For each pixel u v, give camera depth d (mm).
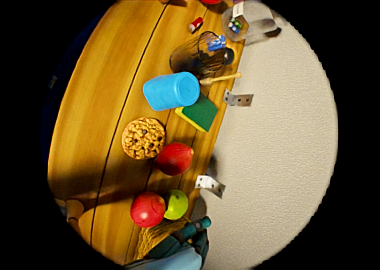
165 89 196
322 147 224
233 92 431
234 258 284
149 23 229
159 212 235
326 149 217
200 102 301
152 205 233
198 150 370
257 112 352
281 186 265
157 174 301
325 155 216
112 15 187
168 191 306
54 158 176
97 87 201
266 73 357
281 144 288
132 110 243
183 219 324
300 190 235
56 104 686
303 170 242
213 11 316
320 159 222
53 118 687
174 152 246
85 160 207
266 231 257
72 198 198
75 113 188
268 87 344
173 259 108
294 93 290
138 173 272
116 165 242
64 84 695
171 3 245
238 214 316
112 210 248
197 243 136
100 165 224
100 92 205
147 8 219
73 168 197
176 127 311
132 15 207
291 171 258
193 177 377
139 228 294
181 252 117
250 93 383
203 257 133
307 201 219
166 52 263
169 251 115
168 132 300
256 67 387
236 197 334
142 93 249
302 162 247
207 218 165
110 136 227
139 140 252
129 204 270
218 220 351
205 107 314
